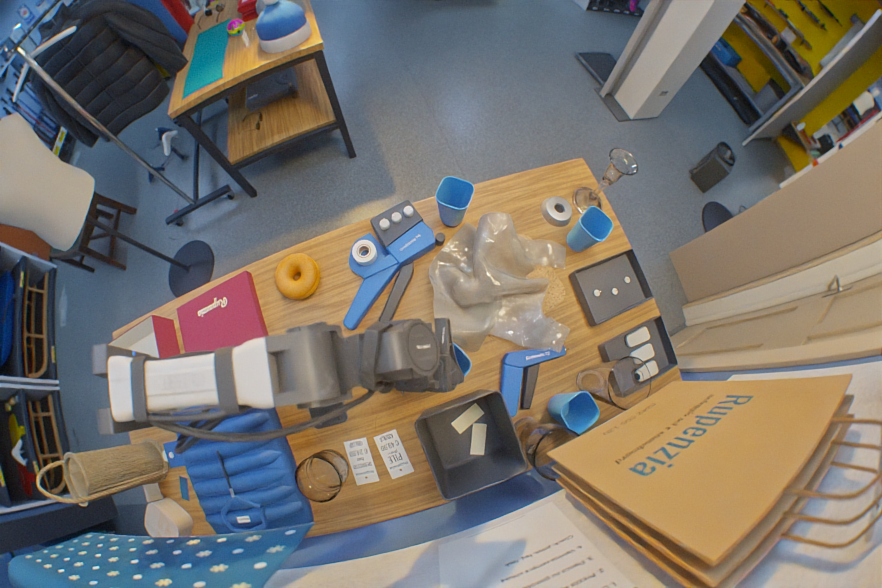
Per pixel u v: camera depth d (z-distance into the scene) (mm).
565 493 378
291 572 348
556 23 2073
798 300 735
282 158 1715
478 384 582
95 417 1347
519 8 2113
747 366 431
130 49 681
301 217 1628
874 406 93
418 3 2104
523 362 565
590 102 1840
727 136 1864
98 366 198
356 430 562
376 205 1640
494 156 1713
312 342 282
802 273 706
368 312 610
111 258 1436
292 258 590
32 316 1402
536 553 271
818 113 1205
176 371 233
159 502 472
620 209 1654
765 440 151
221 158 1263
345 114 1784
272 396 257
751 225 967
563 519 317
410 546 407
